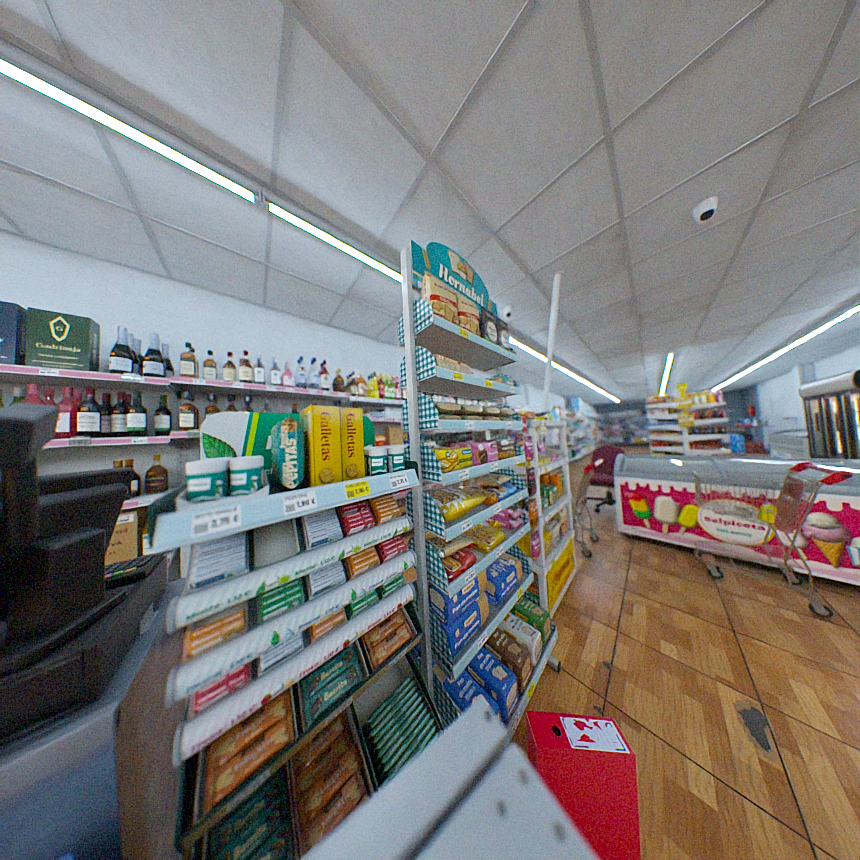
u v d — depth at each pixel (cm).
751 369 505.2
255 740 36.4
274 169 96.6
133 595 45.1
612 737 55.3
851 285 202.3
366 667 48.6
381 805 18.6
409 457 80.0
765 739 70.9
